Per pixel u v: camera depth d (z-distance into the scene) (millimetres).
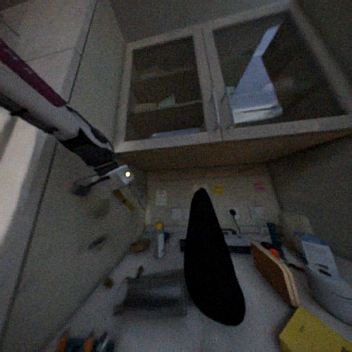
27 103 118
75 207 237
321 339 153
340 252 351
